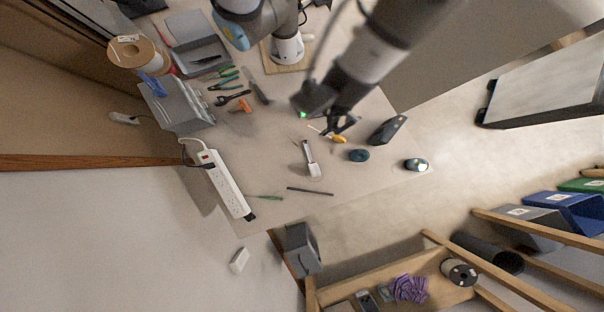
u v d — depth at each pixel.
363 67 0.140
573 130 1.212
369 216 1.173
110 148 0.721
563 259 0.989
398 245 1.161
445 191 1.184
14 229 0.255
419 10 0.094
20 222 0.263
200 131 0.452
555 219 0.991
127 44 0.373
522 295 0.631
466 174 1.191
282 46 0.393
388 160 0.448
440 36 0.573
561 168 1.195
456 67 0.612
